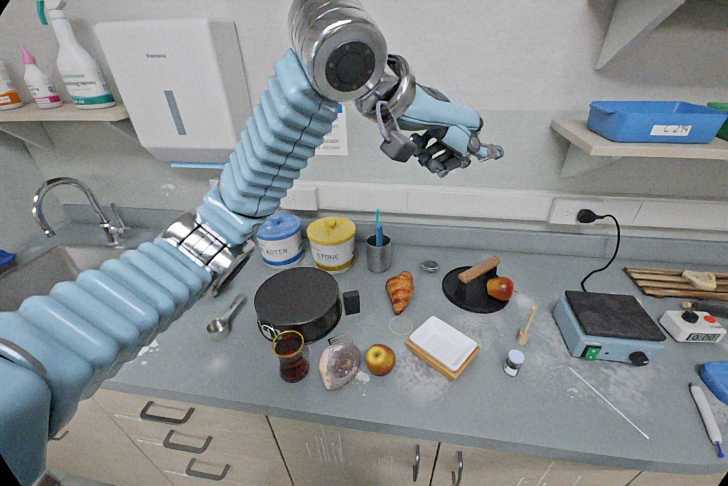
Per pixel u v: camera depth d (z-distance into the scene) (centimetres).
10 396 15.2
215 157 85.2
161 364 66.0
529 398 58.2
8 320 18.8
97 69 78.6
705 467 48.4
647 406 56.4
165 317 27.4
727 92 68.6
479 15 68.3
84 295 22.8
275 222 88.9
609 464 51.4
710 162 77.0
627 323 61.3
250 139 29.6
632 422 54.1
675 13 63.0
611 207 83.9
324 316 69.2
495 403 57.6
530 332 71.1
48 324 20.4
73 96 79.7
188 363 66.1
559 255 95.4
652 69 68.8
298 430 64.6
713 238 87.3
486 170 86.7
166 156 87.5
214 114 76.1
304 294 73.9
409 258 95.9
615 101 66.0
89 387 22.5
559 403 57.3
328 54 22.3
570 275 87.4
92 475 111.3
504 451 54.1
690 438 51.5
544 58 70.7
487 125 80.3
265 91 28.5
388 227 99.3
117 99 91.8
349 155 90.4
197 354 68.0
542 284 84.6
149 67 72.3
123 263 26.7
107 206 114.4
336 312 73.9
